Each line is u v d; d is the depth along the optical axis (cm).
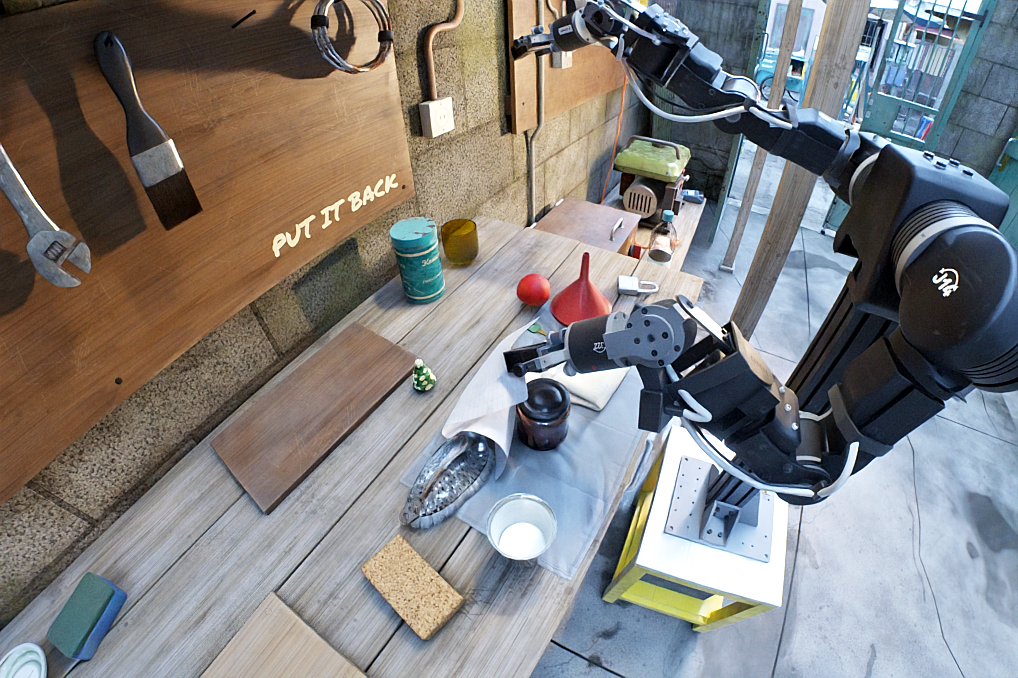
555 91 113.0
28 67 22.0
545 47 55.7
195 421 52.5
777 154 45.4
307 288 66.3
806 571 97.9
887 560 94.2
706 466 83.3
